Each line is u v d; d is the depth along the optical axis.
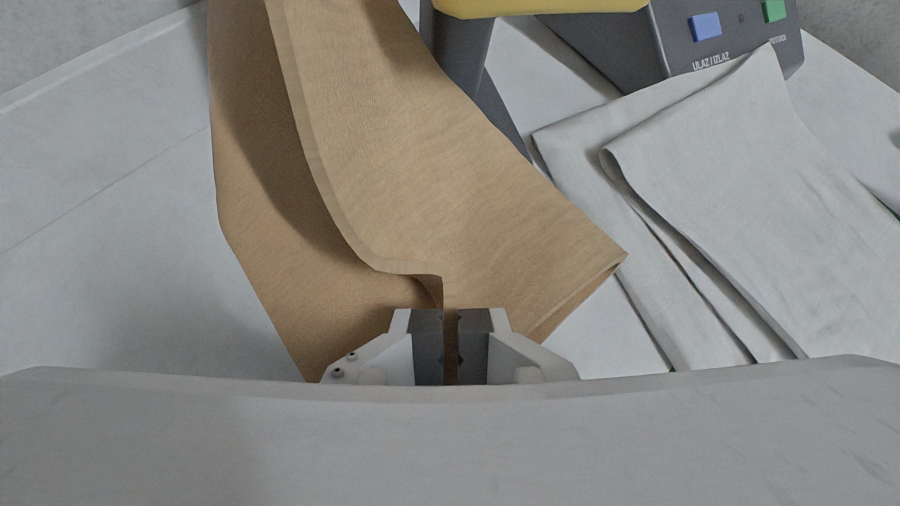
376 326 0.113
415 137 0.111
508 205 0.123
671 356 0.142
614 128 0.183
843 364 0.054
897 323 0.150
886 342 0.145
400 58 0.101
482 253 0.124
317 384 0.056
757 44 0.204
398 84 0.100
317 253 0.125
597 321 0.152
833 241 0.170
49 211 0.150
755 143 0.194
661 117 0.170
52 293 0.139
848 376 0.050
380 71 0.093
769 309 0.141
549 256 0.110
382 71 0.094
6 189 0.129
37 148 0.129
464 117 0.122
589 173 0.179
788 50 0.219
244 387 0.053
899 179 0.213
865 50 0.306
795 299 0.152
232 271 0.151
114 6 0.126
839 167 0.186
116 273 0.146
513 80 0.216
